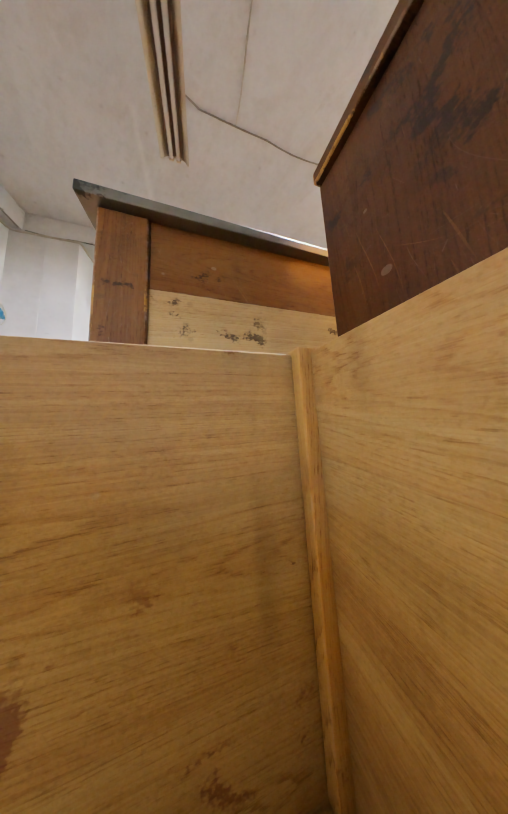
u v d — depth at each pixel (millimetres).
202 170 1913
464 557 89
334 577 173
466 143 145
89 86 1404
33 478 134
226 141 1713
